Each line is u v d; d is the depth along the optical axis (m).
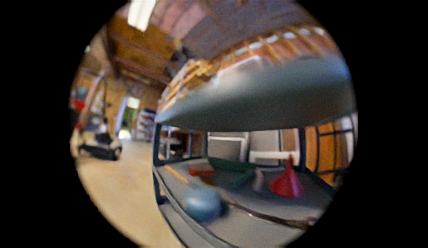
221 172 0.317
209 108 0.096
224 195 0.155
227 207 0.107
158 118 0.259
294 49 0.524
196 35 1.609
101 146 0.384
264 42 0.889
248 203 0.114
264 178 0.220
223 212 0.095
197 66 1.187
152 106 3.735
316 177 0.078
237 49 1.450
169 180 0.196
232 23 1.101
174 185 0.176
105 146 0.446
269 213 0.067
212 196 0.100
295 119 0.107
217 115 0.124
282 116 0.100
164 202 0.229
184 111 0.123
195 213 0.071
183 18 0.778
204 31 1.424
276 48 0.796
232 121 0.162
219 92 0.080
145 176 0.554
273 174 0.233
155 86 3.548
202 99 0.096
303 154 0.180
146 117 3.421
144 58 1.794
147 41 1.209
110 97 1.769
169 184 0.174
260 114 0.103
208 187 0.127
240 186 0.195
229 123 0.186
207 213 0.072
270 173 0.249
